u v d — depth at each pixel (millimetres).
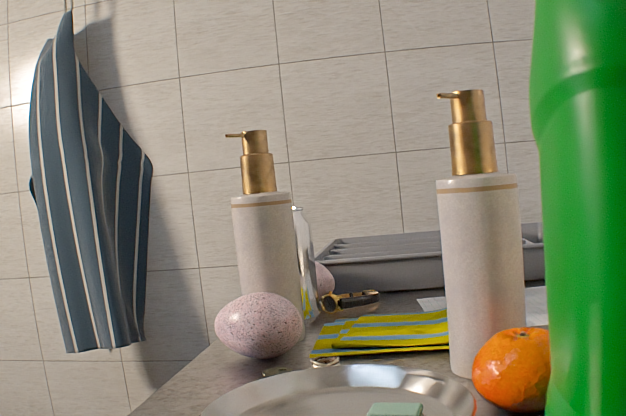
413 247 853
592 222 205
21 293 1193
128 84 1127
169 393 410
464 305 383
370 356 465
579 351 217
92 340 1039
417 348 460
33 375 1204
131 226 1139
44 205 1040
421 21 1043
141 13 1114
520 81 1026
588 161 203
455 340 394
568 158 214
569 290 222
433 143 1056
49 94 1047
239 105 1099
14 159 1174
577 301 217
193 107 1112
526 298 611
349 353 466
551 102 220
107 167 1108
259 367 460
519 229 384
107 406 1183
